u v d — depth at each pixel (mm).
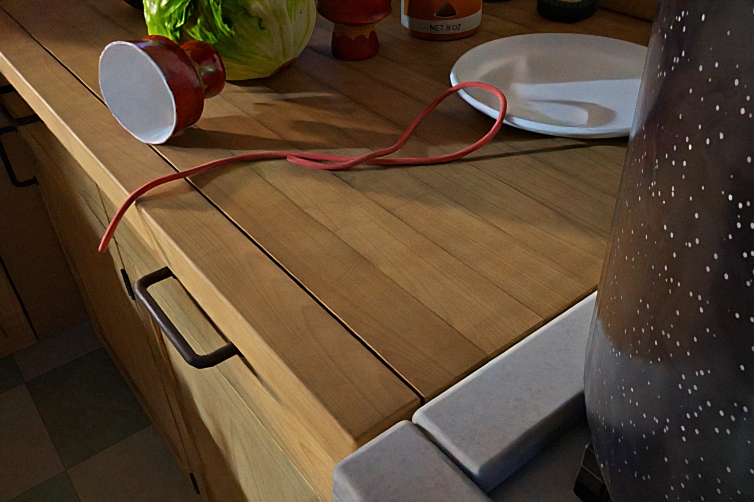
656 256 187
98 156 539
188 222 461
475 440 306
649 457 205
